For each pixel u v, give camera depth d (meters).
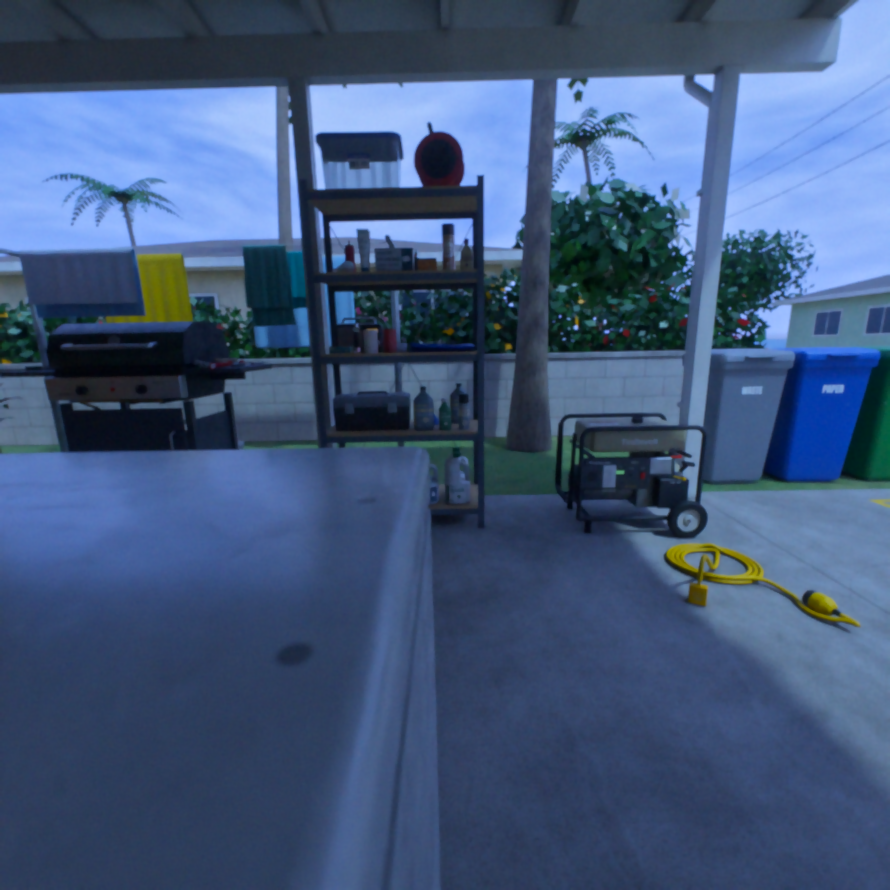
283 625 0.173
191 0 2.238
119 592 0.200
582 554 2.086
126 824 0.102
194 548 0.242
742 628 1.529
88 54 2.306
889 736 1.105
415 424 2.364
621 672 1.337
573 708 1.209
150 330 2.147
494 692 1.270
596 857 0.859
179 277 3.634
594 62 2.295
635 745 1.095
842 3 2.179
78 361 2.132
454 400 2.531
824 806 0.944
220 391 2.516
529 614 1.633
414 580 0.252
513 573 1.926
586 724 1.158
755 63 2.290
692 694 1.249
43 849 0.097
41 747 0.122
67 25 2.299
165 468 0.408
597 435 2.229
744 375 2.844
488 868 0.844
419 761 0.266
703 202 2.495
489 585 1.835
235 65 2.311
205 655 0.157
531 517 2.542
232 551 0.238
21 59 2.313
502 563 2.016
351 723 0.130
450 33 2.273
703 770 1.028
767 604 1.665
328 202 2.222
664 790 0.984
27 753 0.120
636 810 0.943
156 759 0.118
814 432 2.954
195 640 0.166
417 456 0.438
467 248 2.150
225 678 0.146
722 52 2.281
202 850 0.096
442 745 1.106
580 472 2.217
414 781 0.231
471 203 2.284
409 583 0.227
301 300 3.701
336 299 3.898
